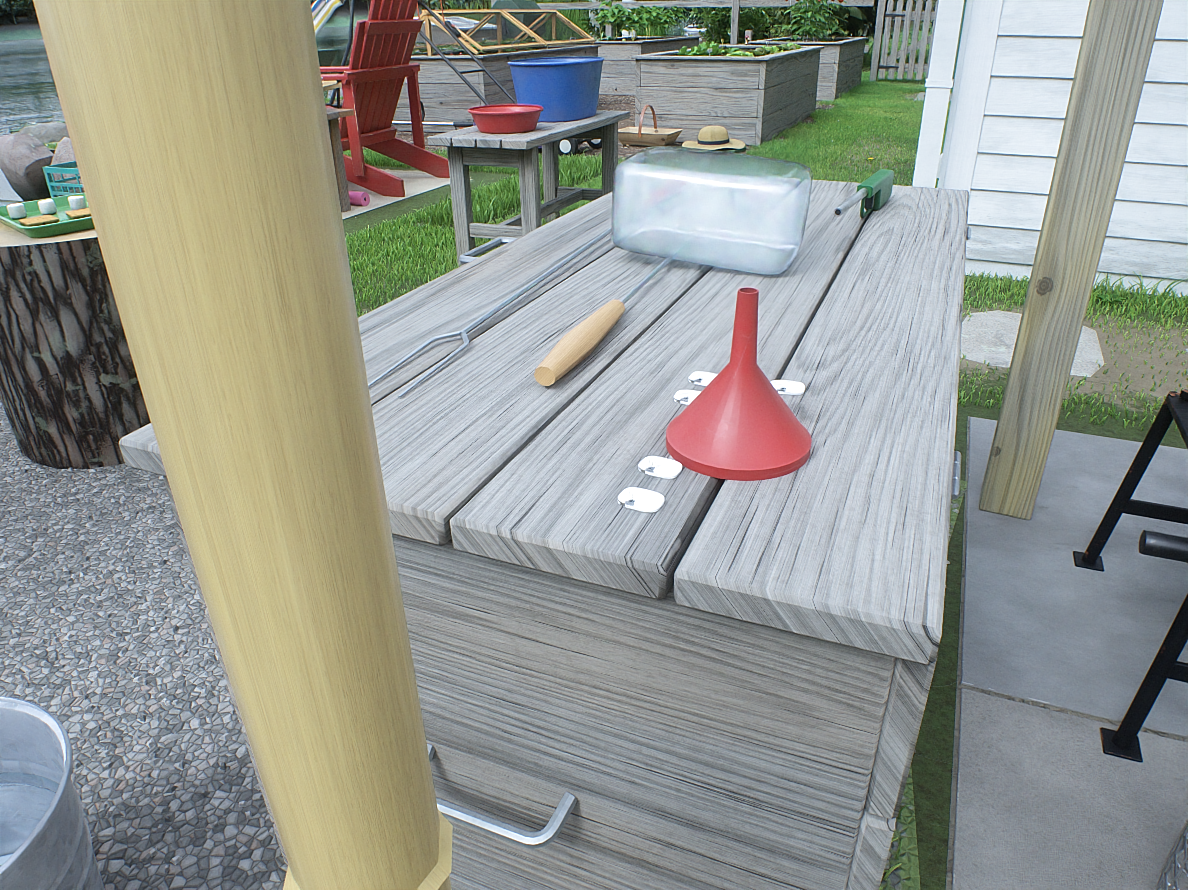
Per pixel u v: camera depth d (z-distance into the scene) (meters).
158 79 0.095
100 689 1.094
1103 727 1.012
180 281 0.106
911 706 0.397
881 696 0.401
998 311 2.428
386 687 0.152
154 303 0.109
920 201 1.161
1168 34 2.261
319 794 0.153
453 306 0.762
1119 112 1.122
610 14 8.756
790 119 6.259
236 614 0.134
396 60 4.181
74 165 4.117
